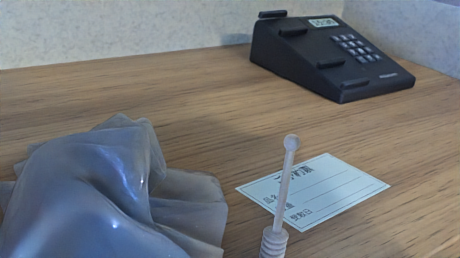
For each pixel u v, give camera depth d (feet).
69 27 2.599
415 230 1.687
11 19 2.412
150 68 2.715
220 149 2.016
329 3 3.724
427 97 2.848
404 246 1.602
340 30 3.104
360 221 1.694
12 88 2.280
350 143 2.208
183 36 3.048
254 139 2.129
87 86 2.402
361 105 2.618
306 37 2.899
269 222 1.626
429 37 3.378
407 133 2.377
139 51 2.903
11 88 2.279
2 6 2.366
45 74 2.468
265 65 2.910
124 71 2.631
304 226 1.626
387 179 1.967
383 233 1.650
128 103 2.291
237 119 2.283
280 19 2.976
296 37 2.863
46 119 2.059
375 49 3.047
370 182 1.925
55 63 2.626
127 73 2.611
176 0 2.925
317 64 2.648
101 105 2.238
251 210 1.673
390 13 3.556
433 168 2.096
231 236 1.540
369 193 1.854
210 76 2.720
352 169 1.998
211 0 3.074
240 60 3.017
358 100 2.675
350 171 1.982
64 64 2.614
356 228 1.656
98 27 2.696
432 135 2.392
